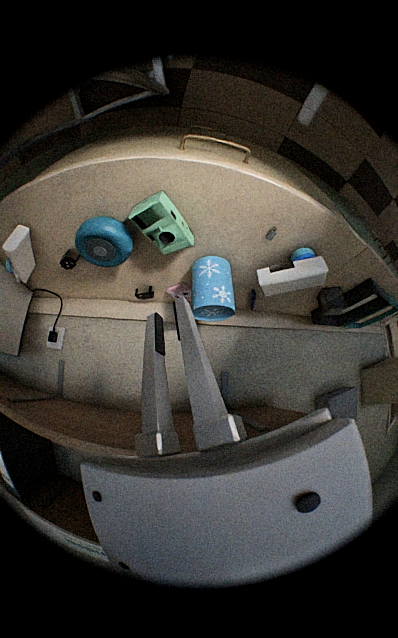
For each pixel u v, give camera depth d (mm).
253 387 545
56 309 465
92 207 190
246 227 258
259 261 349
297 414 336
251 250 316
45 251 251
